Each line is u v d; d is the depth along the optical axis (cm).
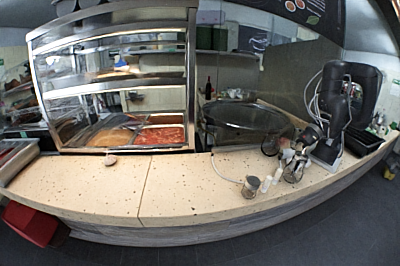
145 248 73.8
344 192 107.3
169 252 73.6
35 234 31.1
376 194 85.4
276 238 80.4
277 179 38.5
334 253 53.0
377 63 137.5
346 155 52.2
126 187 37.3
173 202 34.2
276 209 73.3
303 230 81.4
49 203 24.2
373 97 23.2
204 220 33.8
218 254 73.6
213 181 42.3
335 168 42.0
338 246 56.8
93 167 43.3
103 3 28.7
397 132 89.7
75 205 27.1
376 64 140.9
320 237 70.7
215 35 159.9
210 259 70.3
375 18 54.3
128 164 47.6
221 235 78.4
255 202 34.2
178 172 45.7
